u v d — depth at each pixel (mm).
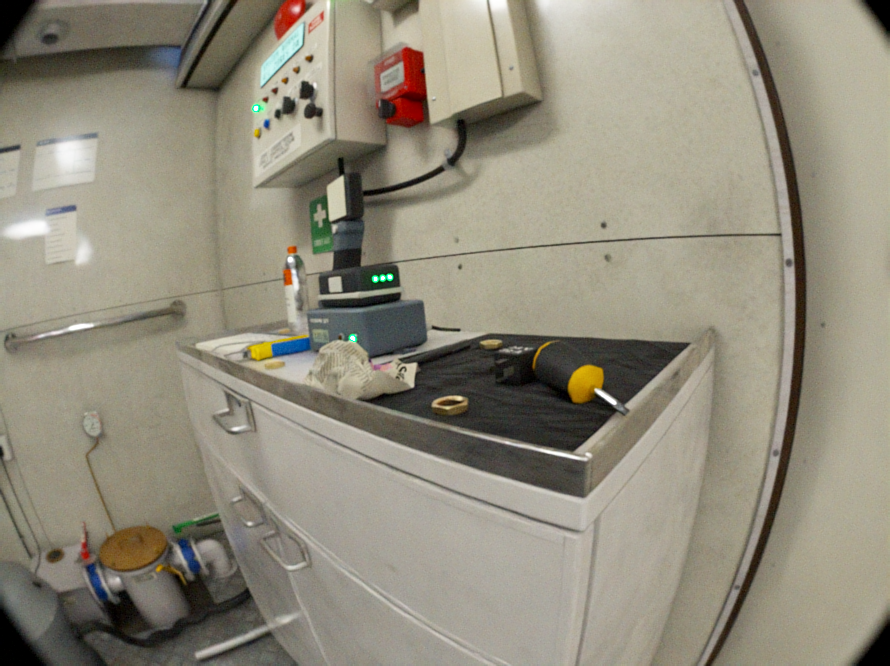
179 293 1469
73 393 1118
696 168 408
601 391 278
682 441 318
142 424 1344
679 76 389
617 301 514
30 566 812
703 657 434
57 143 963
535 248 585
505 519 211
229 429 450
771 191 349
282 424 398
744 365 407
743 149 361
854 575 324
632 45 417
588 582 200
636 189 467
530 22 505
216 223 1556
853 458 356
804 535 408
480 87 525
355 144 724
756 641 444
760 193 360
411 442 252
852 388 360
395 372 379
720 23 326
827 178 348
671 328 468
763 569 457
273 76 798
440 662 293
